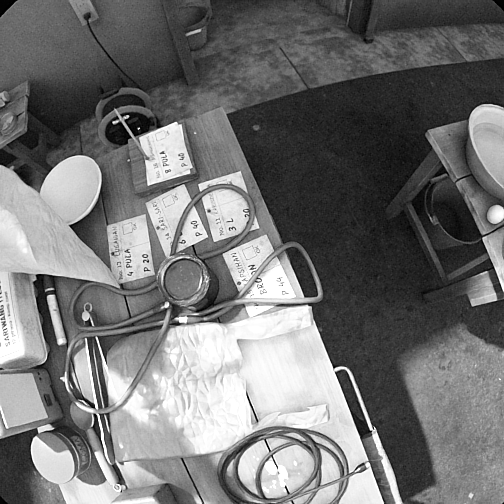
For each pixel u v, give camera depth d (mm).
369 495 374
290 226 1257
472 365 1083
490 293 745
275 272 462
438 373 1088
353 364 1120
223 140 520
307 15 1580
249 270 464
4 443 1068
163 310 438
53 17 867
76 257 385
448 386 1072
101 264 441
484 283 761
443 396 1063
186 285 397
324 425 407
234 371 427
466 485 950
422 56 1478
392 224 1241
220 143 519
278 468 396
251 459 399
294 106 1398
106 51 1139
